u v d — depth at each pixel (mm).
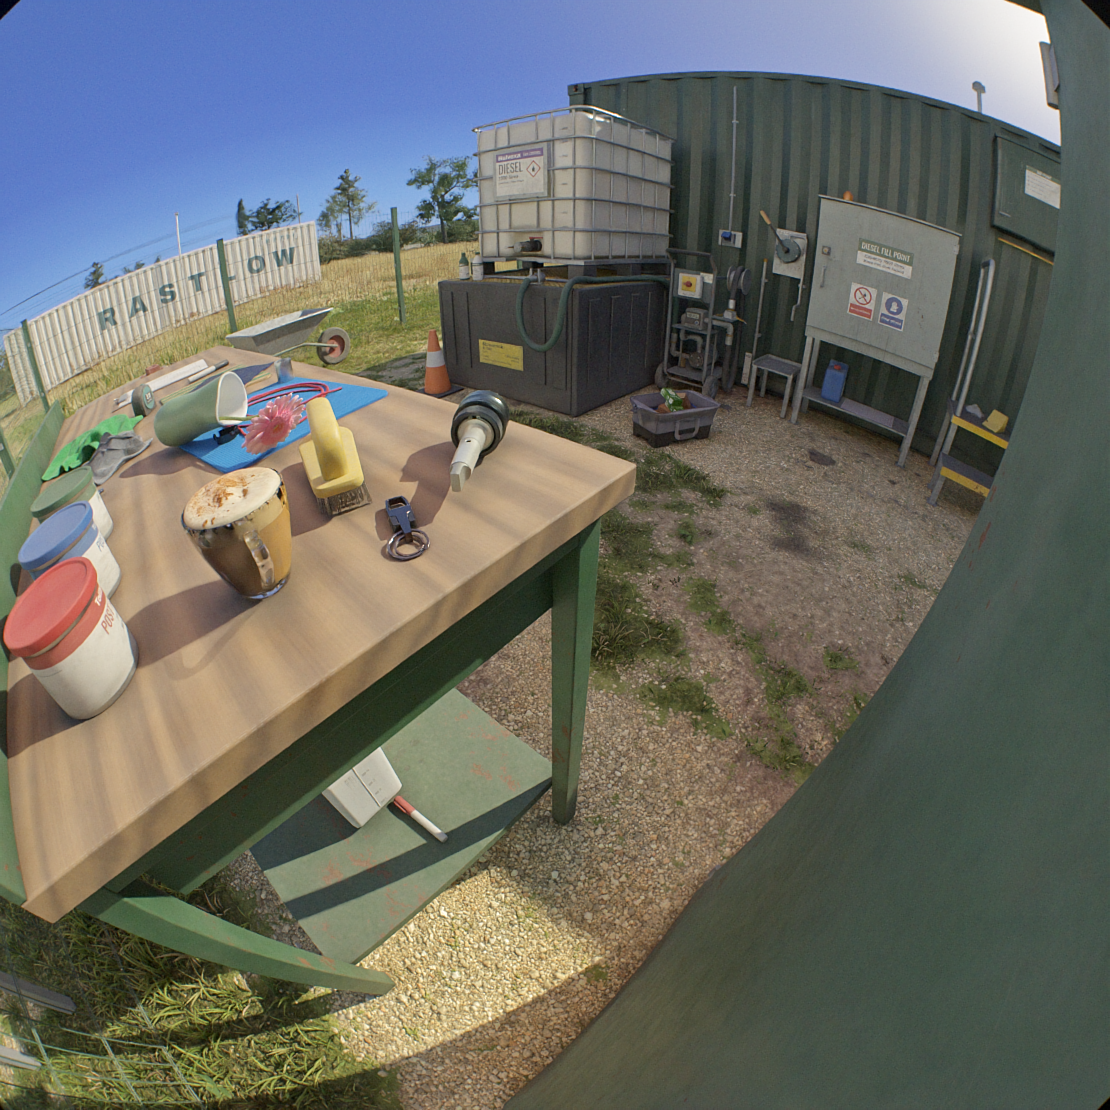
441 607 342
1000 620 167
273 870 705
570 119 1928
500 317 2775
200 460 543
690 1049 187
